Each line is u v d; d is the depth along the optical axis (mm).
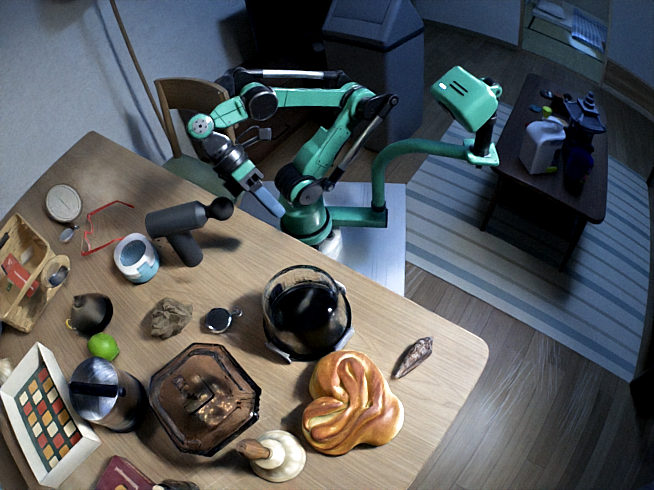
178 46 1492
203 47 1607
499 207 1529
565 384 1014
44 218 890
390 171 1763
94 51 1163
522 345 1152
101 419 439
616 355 995
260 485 440
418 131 1922
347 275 629
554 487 787
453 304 1308
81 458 463
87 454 472
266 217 964
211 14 1527
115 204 849
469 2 2448
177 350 590
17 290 735
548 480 815
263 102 533
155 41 1379
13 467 682
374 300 594
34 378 572
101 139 1081
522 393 1047
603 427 850
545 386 1036
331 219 806
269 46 1668
